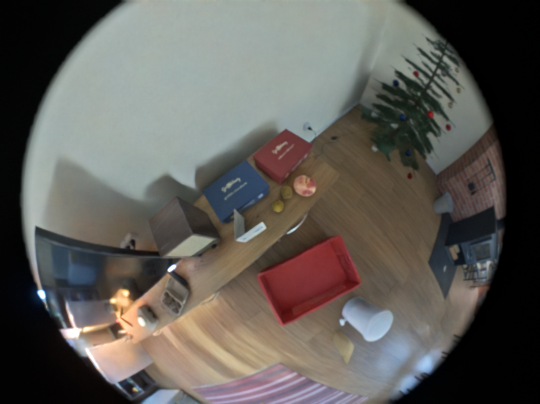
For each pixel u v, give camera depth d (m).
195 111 0.404
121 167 0.317
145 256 0.305
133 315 0.441
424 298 0.601
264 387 0.518
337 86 0.870
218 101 0.436
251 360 0.690
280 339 0.765
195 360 0.671
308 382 0.505
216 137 0.565
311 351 0.683
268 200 0.622
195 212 0.488
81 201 0.218
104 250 0.174
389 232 0.955
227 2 0.119
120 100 0.187
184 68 0.257
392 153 1.223
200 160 0.594
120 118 0.222
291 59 0.449
